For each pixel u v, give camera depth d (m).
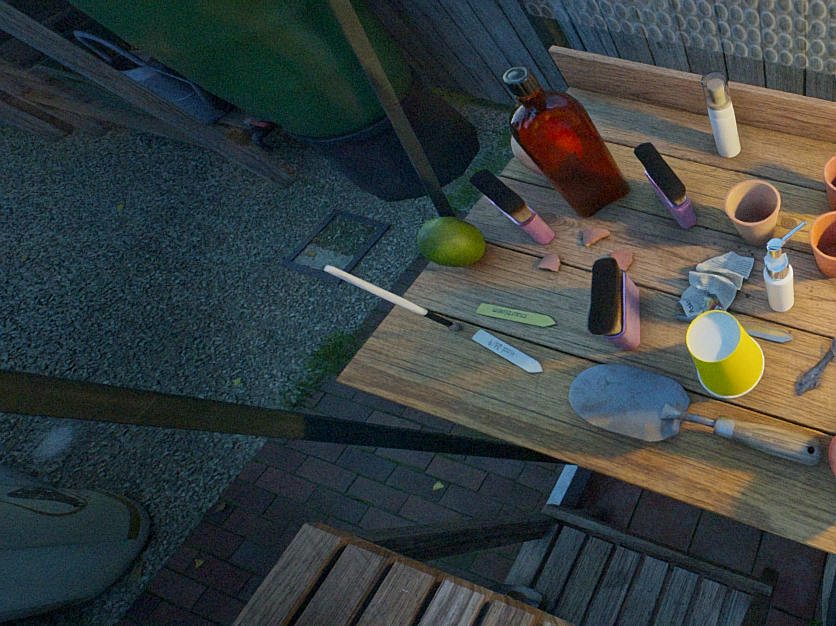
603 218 0.621
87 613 1.125
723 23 1.263
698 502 0.451
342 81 1.350
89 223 1.700
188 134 1.509
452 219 0.542
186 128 1.481
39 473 1.280
